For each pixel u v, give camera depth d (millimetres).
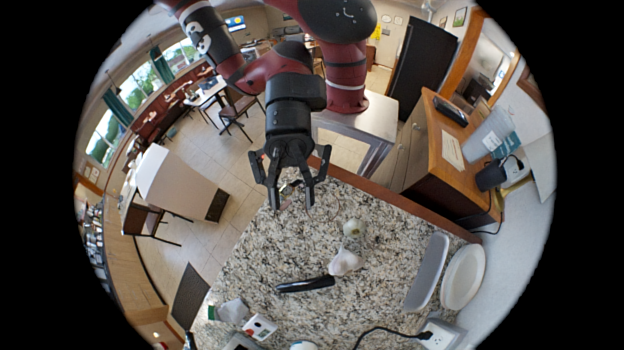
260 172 206
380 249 258
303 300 209
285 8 79
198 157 1565
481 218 216
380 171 932
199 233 1073
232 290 210
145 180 430
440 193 289
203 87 1097
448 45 432
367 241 270
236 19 1727
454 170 222
